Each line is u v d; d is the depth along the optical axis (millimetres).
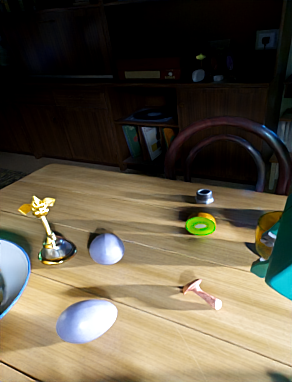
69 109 2328
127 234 652
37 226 708
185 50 2047
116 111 2244
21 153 3013
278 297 484
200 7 1983
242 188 2098
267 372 393
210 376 393
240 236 616
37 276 568
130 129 2400
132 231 659
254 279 518
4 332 474
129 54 2240
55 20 2125
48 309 502
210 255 575
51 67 2366
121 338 446
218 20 1981
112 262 550
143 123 2142
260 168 875
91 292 524
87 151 2510
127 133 2371
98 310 432
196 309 476
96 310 431
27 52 2380
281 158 836
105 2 1937
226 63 1782
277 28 1878
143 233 650
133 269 561
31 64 2431
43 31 2214
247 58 2034
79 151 2550
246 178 2028
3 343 459
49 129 2546
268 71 1900
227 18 1955
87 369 414
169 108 2417
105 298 510
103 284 536
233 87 1733
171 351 424
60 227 696
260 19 1887
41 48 2304
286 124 1965
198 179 2263
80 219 717
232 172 2044
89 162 2680
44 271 577
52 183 893
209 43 1921
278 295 487
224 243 601
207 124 871
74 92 2212
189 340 435
